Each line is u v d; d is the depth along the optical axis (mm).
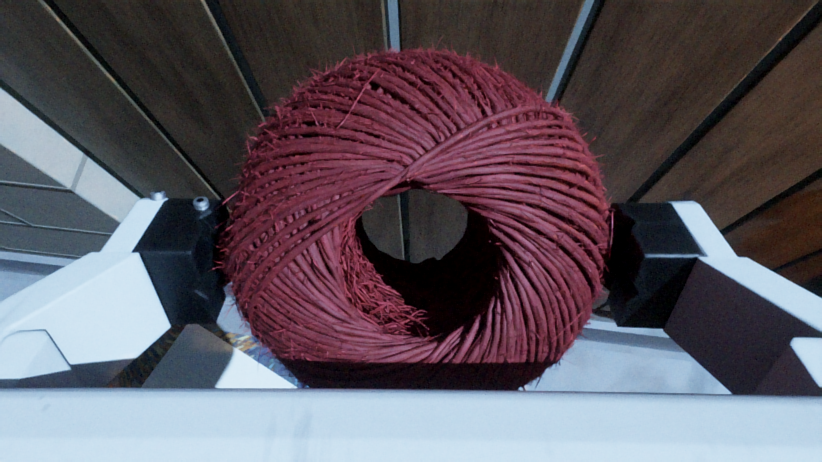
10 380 64
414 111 78
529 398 54
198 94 543
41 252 1106
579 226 84
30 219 882
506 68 443
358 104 79
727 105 462
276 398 54
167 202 94
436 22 403
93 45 487
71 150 710
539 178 81
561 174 81
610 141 529
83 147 732
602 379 429
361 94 79
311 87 85
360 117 78
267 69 487
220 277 100
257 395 54
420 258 989
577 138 87
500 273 83
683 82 434
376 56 88
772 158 524
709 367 88
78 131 660
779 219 649
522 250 80
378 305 98
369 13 403
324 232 79
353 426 51
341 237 91
